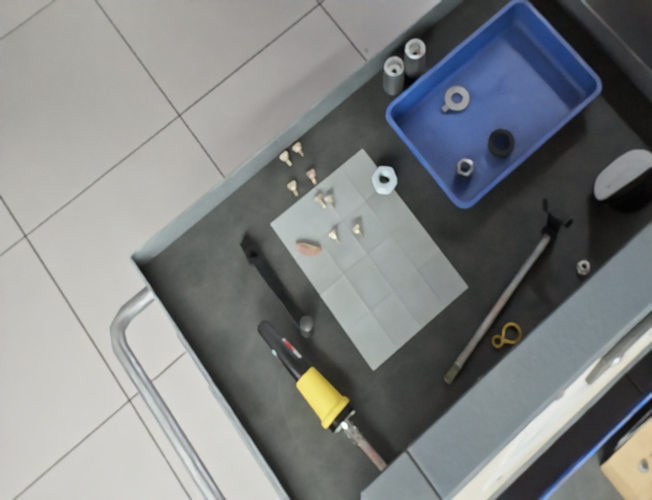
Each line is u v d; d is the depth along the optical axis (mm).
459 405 462
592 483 1163
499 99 1343
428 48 1377
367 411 1204
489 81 1353
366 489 451
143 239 2182
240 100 2292
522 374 465
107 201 2218
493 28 1358
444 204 1294
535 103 1338
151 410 1185
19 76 2340
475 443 455
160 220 2196
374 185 1304
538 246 1250
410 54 1336
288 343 1197
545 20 1342
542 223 1278
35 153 2268
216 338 1245
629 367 1163
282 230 1292
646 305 474
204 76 2319
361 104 1351
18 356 2103
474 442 456
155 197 2216
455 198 1258
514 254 1265
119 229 2193
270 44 2341
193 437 2025
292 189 1310
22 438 2042
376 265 1269
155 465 2009
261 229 1294
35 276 2164
